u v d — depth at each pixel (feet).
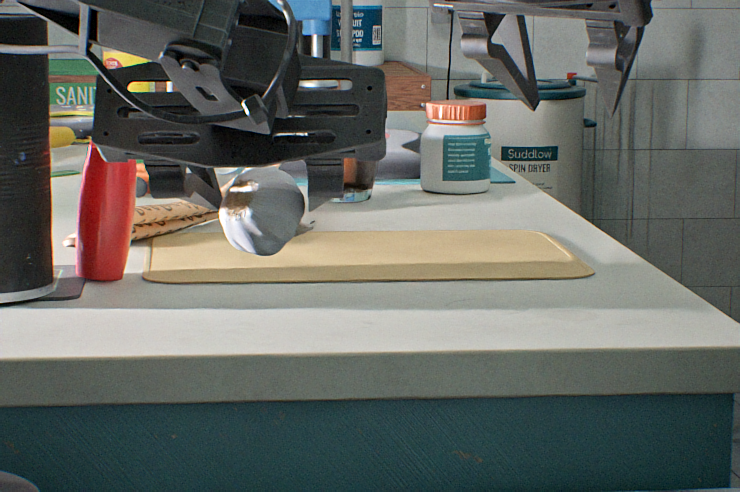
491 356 3.669
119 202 4.345
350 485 3.735
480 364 3.669
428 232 5.155
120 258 4.386
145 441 3.674
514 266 4.604
